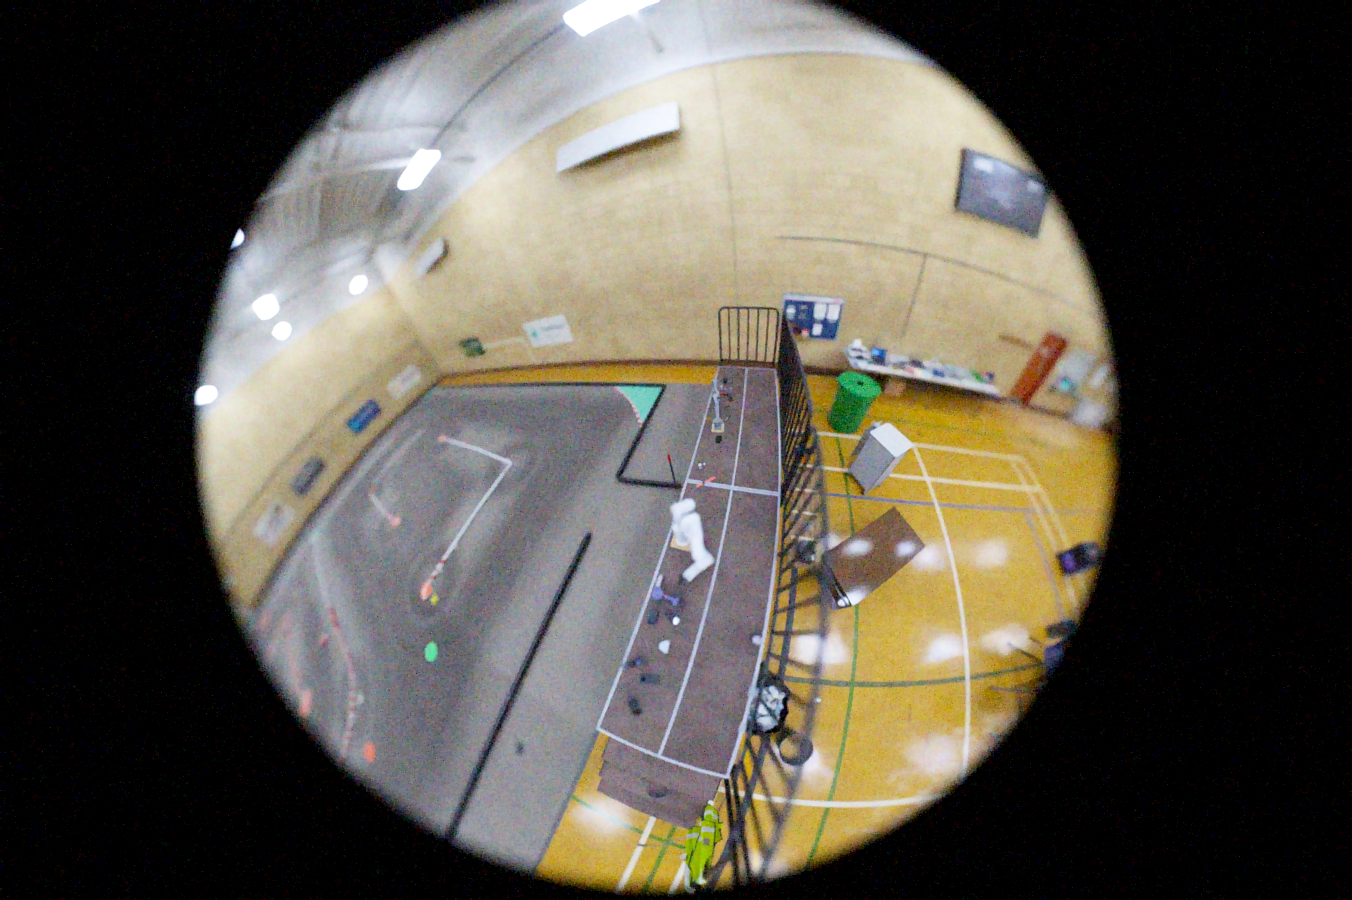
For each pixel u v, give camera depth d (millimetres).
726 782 681
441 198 3673
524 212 3892
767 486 2289
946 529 1909
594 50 1273
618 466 3890
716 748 856
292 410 3817
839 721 1061
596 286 4977
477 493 3984
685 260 4040
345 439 6076
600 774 905
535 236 4313
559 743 1271
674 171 2854
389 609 2287
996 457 2158
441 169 3036
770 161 2316
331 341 4961
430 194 3566
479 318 6747
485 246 4698
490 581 2703
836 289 3412
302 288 3134
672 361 5881
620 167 2958
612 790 859
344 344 5524
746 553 1872
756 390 3403
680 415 4508
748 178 2632
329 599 2218
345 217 2399
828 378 4541
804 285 3612
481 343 7671
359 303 5690
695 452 2789
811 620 1852
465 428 5885
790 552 1613
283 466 3493
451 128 2049
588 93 1919
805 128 1740
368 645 1753
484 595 2551
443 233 4512
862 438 2578
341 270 4433
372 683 1325
